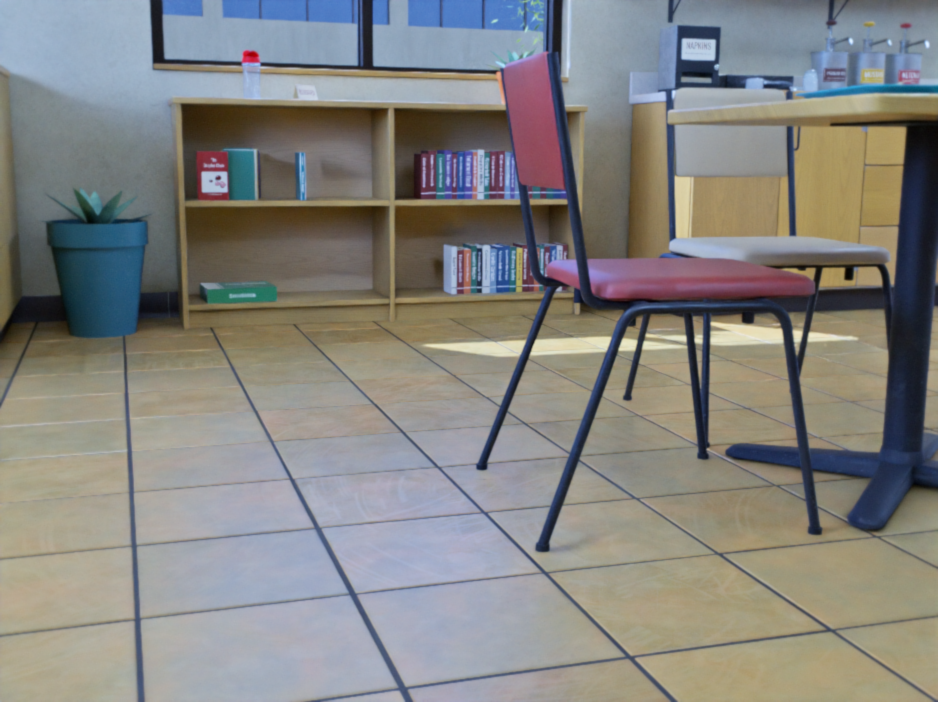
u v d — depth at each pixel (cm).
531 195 452.0
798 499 215.7
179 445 251.2
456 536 193.3
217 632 154.5
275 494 215.9
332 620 158.5
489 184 446.1
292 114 440.9
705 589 171.0
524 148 207.1
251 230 443.5
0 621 158.0
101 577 174.0
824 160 452.4
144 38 421.9
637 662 146.8
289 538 191.8
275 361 351.2
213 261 441.1
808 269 458.6
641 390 312.8
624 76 482.3
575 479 227.5
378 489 219.6
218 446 250.5
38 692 137.7
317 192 448.9
